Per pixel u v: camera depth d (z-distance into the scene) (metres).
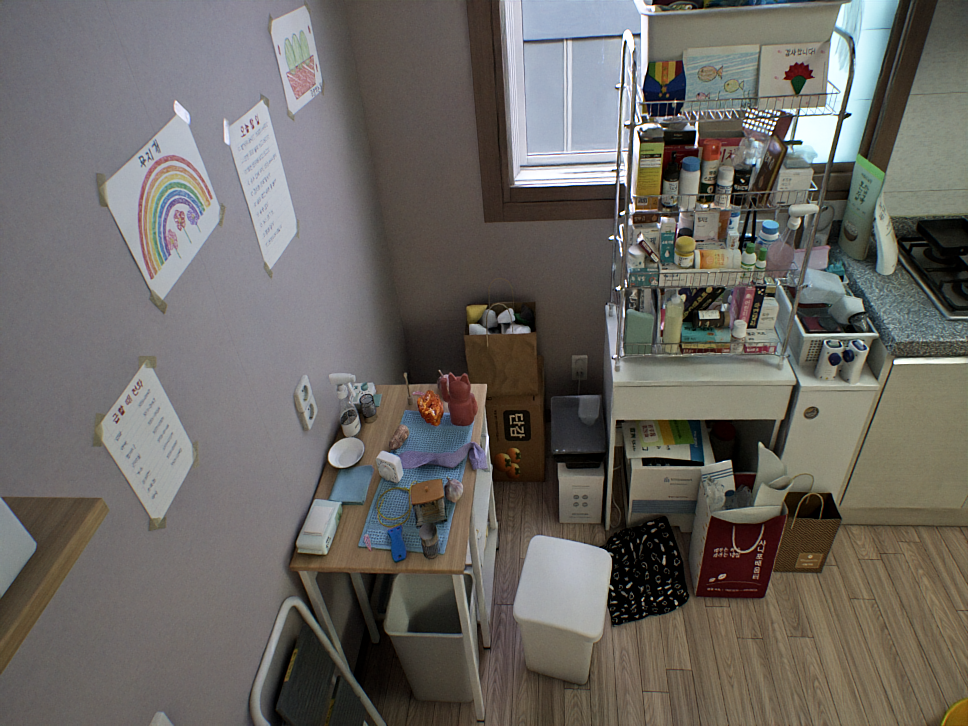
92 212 0.888
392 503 1.621
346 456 1.755
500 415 2.416
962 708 1.762
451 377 1.758
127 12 0.964
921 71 1.918
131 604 0.963
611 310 2.208
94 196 0.892
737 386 1.940
